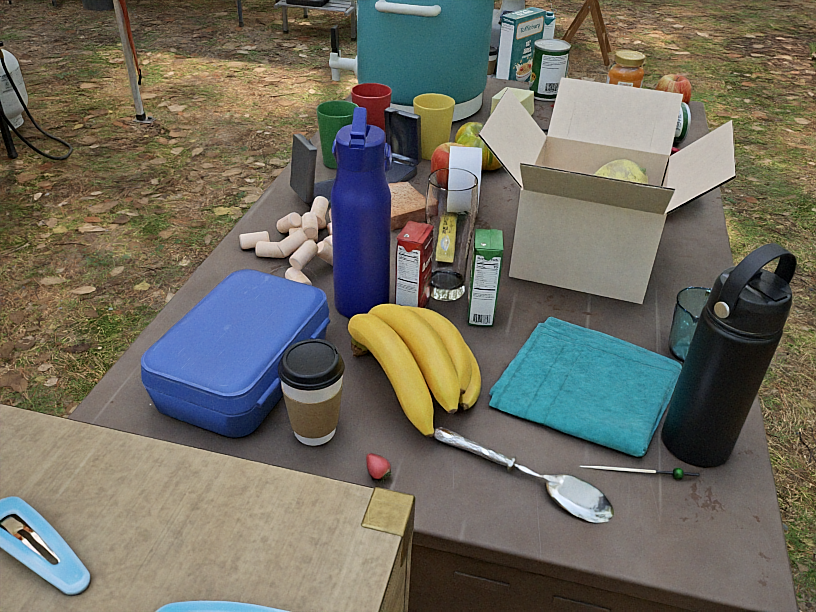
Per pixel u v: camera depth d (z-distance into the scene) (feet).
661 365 2.880
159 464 1.429
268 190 4.034
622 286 3.264
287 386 2.372
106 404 2.694
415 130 4.119
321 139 4.197
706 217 3.932
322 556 1.276
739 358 2.239
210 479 1.403
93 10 16.311
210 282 3.326
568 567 2.213
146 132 11.257
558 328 3.098
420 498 2.393
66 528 1.306
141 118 11.564
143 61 13.766
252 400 2.486
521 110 3.526
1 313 7.596
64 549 1.242
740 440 2.639
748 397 2.344
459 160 3.649
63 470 1.410
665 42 15.618
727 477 2.500
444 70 4.571
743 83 13.725
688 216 3.935
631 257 3.170
